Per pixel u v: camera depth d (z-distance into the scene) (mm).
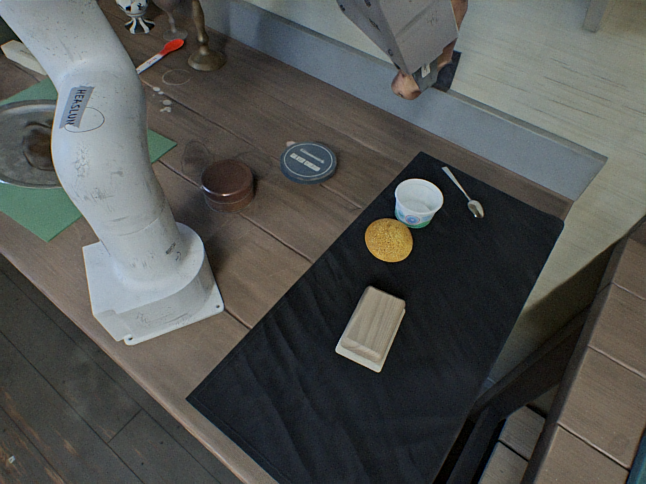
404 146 785
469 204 690
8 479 1191
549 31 600
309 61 887
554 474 481
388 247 601
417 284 601
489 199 712
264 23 895
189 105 825
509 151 736
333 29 824
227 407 486
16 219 629
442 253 637
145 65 892
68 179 351
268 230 648
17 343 1431
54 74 398
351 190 709
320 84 892
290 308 567
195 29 1004
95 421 1296
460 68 717
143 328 512
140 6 934
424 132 813
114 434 1277
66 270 585
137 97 409
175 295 492
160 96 838
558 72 627
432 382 517
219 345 532
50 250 604
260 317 558
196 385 500
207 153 745
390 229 612
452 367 529
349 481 447
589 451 498
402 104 812
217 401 489
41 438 1259
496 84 696
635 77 572
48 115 775
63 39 377
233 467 450
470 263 629
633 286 645
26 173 685
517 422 1171
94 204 373
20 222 626
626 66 570
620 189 682
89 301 559
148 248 443
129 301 479
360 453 464
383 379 516
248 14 907
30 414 1298
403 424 485
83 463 1226
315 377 512
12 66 873
